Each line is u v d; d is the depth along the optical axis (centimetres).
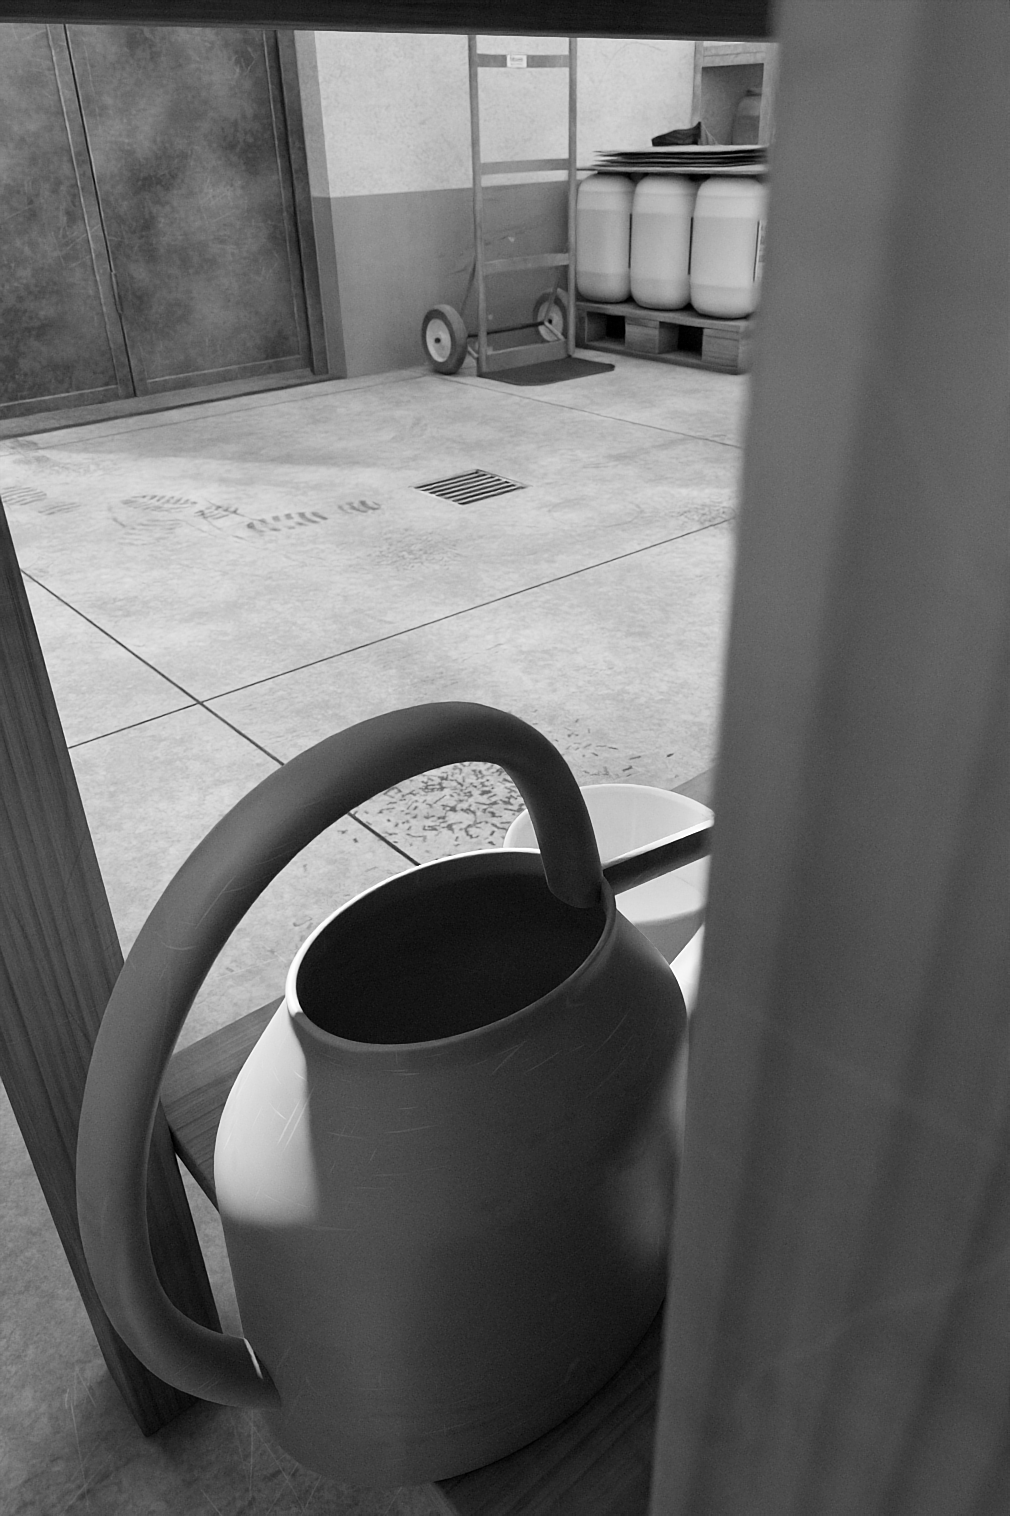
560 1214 37.8
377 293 331.8
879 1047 7.0
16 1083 50.7
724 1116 8.6
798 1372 9.0
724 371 327.7
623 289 355.2
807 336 5.6
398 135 317.1
